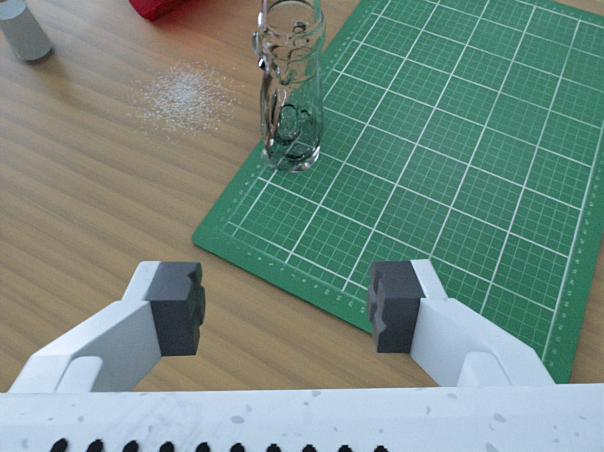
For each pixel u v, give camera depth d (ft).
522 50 1.513
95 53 1.520
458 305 0.313
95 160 1.307
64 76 1.469
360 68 1.470
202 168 1.293
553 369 1.017
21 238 1.186
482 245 1.166
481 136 1.336
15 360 1.036
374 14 1.599
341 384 1.012
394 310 0.328
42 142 1.339
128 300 0.314
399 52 1.507
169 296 0.319
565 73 1.462
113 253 1.166
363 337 1.062
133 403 0.209
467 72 1.463
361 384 1.012
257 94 1.429
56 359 0.261
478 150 1.312
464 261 1.144
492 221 1.199
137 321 0.308
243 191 1.244
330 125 1.356
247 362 1.035
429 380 1.016
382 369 1.027
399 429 0.197
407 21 1.582
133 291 0.323
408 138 1.332
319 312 1.091
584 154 1.305
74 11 1.625
